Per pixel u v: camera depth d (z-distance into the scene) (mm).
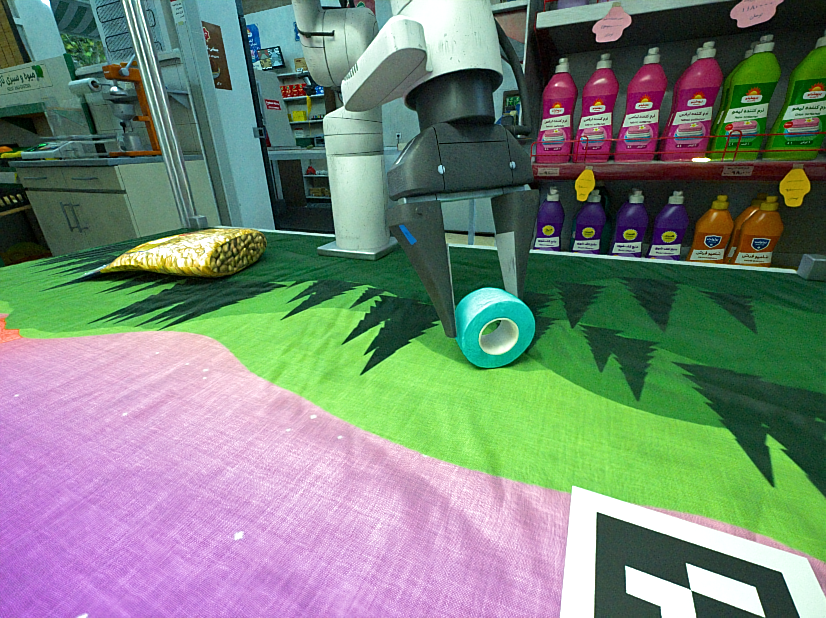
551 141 1089
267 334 374
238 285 513
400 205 254
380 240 629
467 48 246
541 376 293
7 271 614
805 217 1214
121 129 2495
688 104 954
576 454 219
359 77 249
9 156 2420
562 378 289
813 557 162
